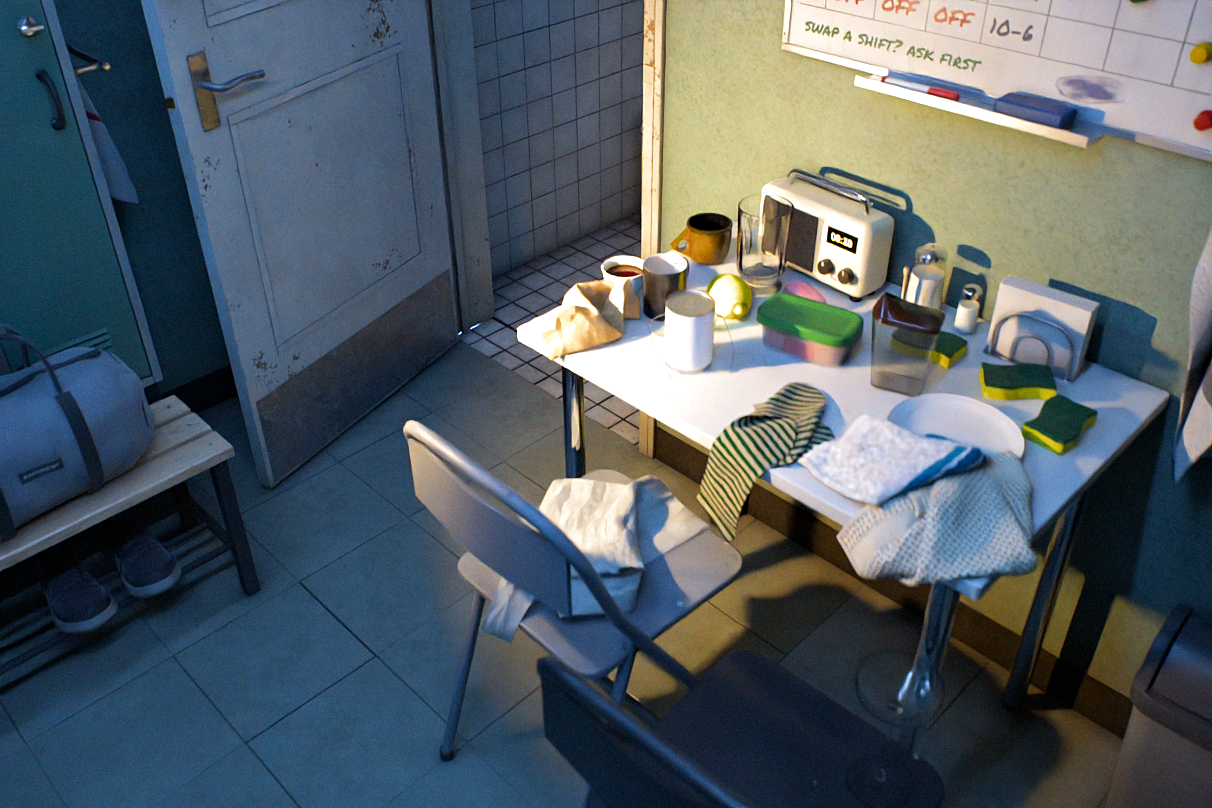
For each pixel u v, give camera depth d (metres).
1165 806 1.725
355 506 2.609
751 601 2.326
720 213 2.229
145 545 2.217
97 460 1.948
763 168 2.095
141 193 2.584
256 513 2.594
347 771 1.989
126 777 1.986
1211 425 1.516
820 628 2.258
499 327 3.290
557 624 1.667
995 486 1.437
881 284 1.921
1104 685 1.997
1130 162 1.579
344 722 2.080
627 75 3.623
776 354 1.784
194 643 2.256
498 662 2.197
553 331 1.788
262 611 2.326
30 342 1.871
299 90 2.365
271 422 2.587
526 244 3.600
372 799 1.939
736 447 1.567
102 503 2.011
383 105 2.624
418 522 2.557
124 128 2.494
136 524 2.238
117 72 2.432
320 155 2.482
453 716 1.963
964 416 1.617
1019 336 1.719
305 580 2.402
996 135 1.714
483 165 3.324
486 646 2.233
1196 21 1.428
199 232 2.278
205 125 2.166
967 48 1.676
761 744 1.478
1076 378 1.710
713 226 2.066
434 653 2.220
